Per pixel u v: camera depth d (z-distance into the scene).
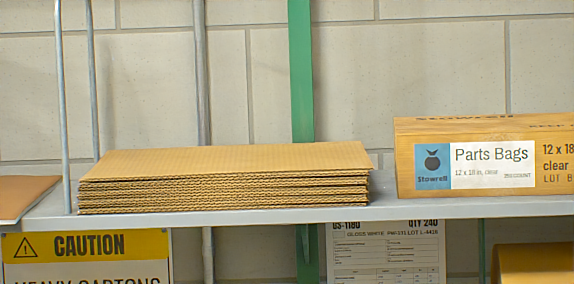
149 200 1.905
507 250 2.028
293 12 2.164
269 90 2.251
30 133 2.269
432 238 2.273
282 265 2.286
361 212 1.897
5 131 2.269
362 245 2.277
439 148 1.938
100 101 2.259
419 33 2.234
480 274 2.059
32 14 2.244
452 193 1.944
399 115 2.251
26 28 2.247
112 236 2.285
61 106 1.904
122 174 1.918
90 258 2.290
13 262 2.294
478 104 2.246
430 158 1.940
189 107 2.257
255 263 2.287
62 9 2.242
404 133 1.938
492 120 2.049
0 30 2.249
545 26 2.228
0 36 2.250
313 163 1.955
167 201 1.907
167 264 2.288
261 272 2.289
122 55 2.249
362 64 2.242
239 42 2.242
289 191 1.901
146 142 2.266
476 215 1.894
